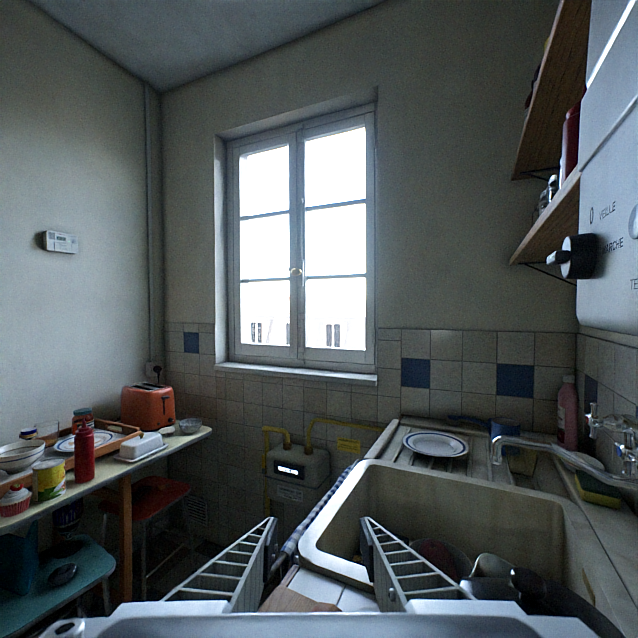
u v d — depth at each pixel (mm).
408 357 1366
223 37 1538
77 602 1286
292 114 1598
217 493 1843
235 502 1790
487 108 1217
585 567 595
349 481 835
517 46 1173
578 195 439
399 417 1353
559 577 741
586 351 1017
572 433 978
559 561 741
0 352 1306
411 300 1361
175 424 1652
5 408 1323
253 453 1725
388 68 1367
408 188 1350
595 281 275
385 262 1402
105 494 1327
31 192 1389
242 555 125
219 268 1833
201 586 107
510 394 1210
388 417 1411
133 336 1804
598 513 707
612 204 245
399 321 1385
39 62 1421
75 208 1536
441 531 853
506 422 1052
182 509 1955
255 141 1782
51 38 1461
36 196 1404
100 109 1635
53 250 1430
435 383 1324
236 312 1875
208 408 1849
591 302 284
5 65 1326
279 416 1648
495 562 323
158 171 1930
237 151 1835
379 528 154
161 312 1964
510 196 1195
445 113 1279
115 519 1727
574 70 636
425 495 870
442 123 1285
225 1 1365
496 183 1213
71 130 1521
